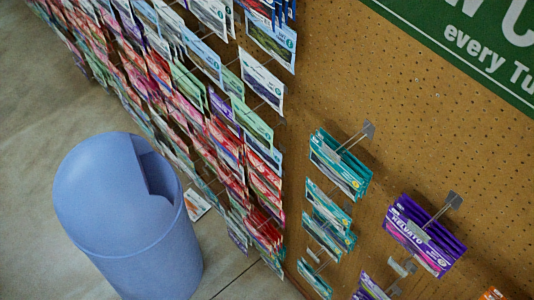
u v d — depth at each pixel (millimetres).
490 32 759
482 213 1028
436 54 878
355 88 1133
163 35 1792
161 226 1824
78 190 1664
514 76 770
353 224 1561
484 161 936
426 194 1149
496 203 976
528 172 865
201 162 2635
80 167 1686
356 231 1573
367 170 1141
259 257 2610
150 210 1734
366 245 1574
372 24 965
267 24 1051
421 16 850
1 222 2723
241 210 2276
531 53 724
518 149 853
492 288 987
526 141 829
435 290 1381
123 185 1675
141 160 1980
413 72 953
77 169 1687
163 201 1778
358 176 1124
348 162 1162
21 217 2740
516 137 841
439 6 807
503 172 913
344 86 1163
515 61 753
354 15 992
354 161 1165
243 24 1384
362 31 1000
